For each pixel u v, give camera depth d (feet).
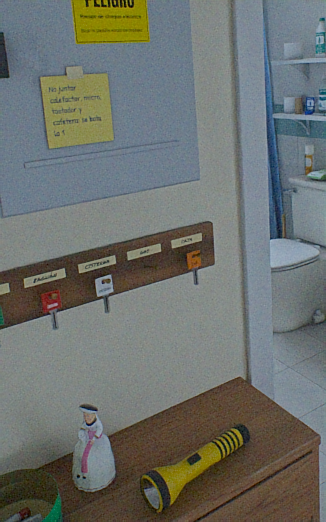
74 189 1.882
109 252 2.263
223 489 2.095
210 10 2.412
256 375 2.887
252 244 2.723
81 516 2.008
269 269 2.818
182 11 2.013
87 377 2.349
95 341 2.344
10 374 2.150
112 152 1.936
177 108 2.066
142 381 2.518
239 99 2.538
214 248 2.637
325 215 9.508
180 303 2.572
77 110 1.835
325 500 5.695
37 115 1.769
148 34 1.947
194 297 2.614
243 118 2.565
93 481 2.112
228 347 2.791
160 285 2.491
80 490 2.135
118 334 2.404
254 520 2.199
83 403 2.358
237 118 2.573
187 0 2.017
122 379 2.453
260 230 2.739
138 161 2.007
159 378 2.571
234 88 2.554
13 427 2.192
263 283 2.809
